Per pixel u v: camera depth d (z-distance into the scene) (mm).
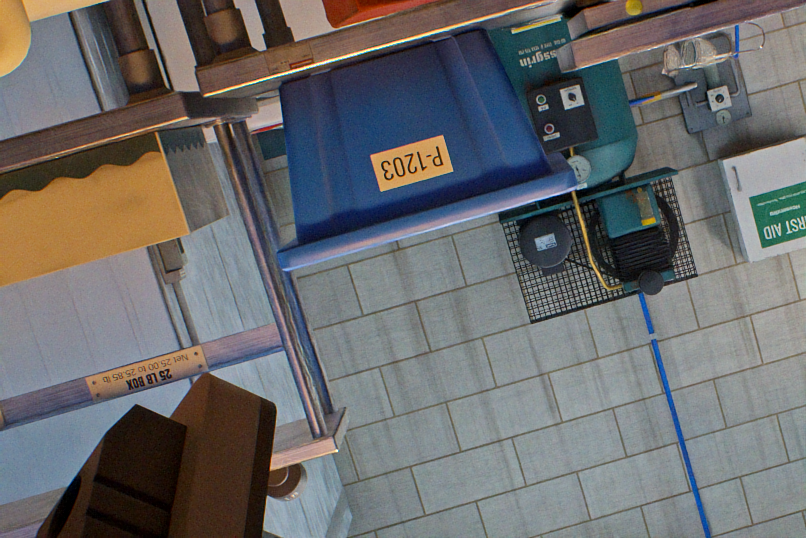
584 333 6828
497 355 6811
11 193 2309
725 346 6890
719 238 6812
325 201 2367
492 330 6793
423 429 6835
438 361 6794
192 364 3000
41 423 4577
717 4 2447
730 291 6853
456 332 6781
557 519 6949
